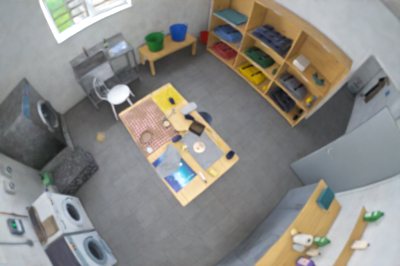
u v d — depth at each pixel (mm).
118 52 2343
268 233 1716
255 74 3308
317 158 2003
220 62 3628
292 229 1412
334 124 3207
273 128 2982
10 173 1137
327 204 1439
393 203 647
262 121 3027
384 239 484
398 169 781
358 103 3328
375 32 992
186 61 3554
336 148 1623
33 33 1178
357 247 692
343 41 1581
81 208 1995
